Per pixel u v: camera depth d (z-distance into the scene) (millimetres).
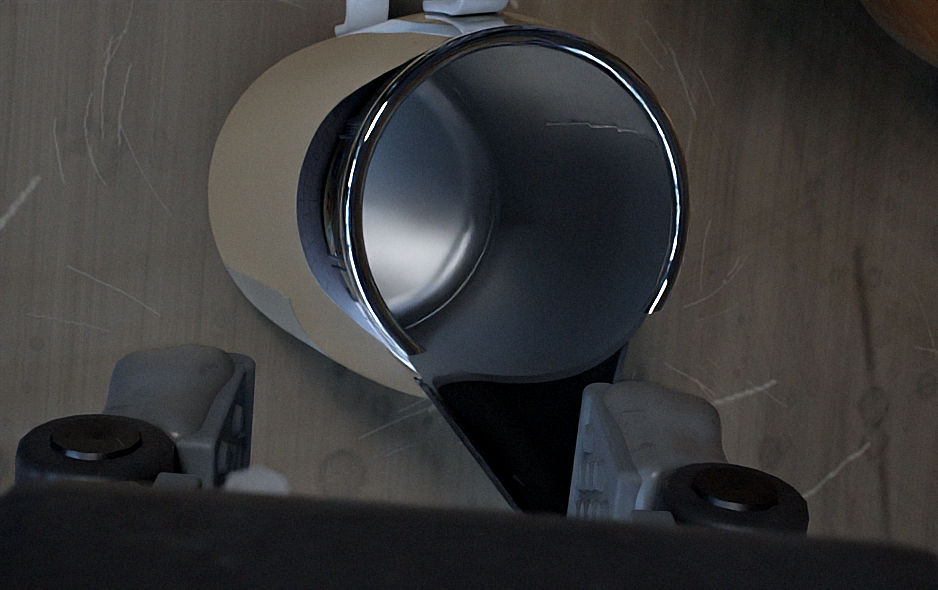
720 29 332
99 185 287
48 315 285
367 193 305
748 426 344
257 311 300
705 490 125
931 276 359
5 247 281
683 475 129
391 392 312
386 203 306
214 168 281
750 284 341
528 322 276
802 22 340
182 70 290
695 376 338
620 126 254
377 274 307
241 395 144
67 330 287
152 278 292
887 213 353
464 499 320
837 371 352
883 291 354
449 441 318
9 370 284
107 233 288
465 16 226
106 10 284
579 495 151
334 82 226
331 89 225
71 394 288
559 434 241
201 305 296
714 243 337
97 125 285
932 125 355
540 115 281
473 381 263
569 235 280
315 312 230
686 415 142
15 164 281
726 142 335
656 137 229
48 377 286
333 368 307
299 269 227
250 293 277
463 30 220
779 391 347
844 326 351
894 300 356
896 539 363
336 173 215
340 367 307
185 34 290
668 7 327
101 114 285
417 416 315
